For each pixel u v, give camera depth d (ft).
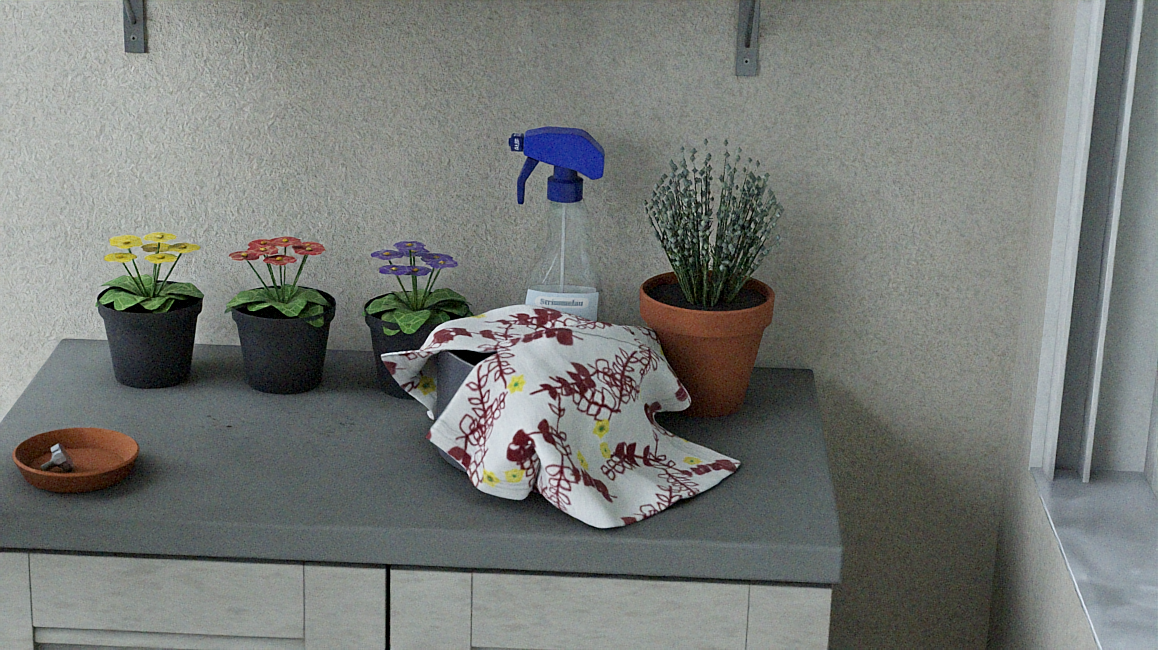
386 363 6.642
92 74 7.384
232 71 7.364
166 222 7.543
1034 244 7.326
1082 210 6.857
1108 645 6.102
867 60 7.276
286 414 7.078
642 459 6.716
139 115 7.424
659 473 6.679
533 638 6.418
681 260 7.007
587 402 6.499
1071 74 6.836
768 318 7.091
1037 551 7.051
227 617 6.431
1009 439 7.651
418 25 7.291
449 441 6.498
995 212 7.429
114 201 7.525
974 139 7.350
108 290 7.271
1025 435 7.347
